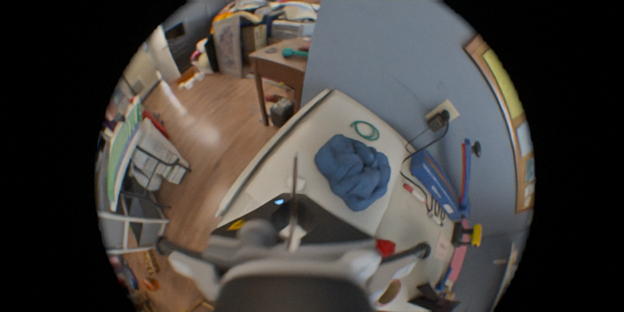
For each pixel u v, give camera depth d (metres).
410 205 0.353
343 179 0.210
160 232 0.595
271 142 0.301
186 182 0.854
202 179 0.901
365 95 0.402
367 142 0.302
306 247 0.057
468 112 0.170
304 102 0.606
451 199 0.316
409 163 0.394
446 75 0.151
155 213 0.577
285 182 0.243
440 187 0.317
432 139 0.356
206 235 0.801
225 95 1.143
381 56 0.240
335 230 0.072
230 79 1.220
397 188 0.357
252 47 1.048
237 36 0.641
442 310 0.120
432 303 0.179
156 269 0.429
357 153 0.213
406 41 0.151
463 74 0.102
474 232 0.252
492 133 0.120
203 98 1.082
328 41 0.270
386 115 0.421
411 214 0.346
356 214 0.253
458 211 0.317
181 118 0.965
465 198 0.271
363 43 0.229
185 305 0.467
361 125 0.313
